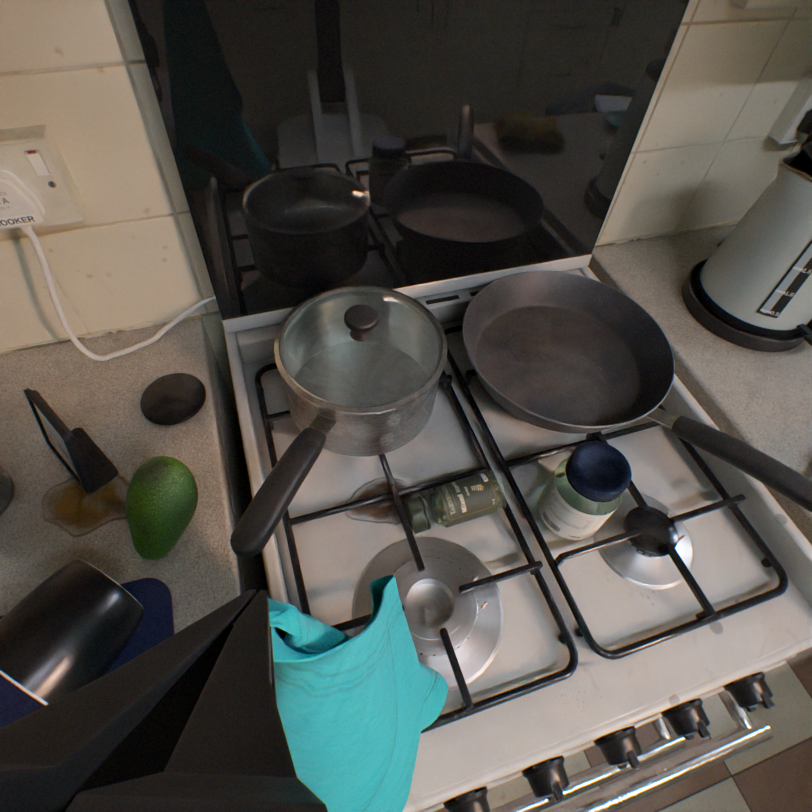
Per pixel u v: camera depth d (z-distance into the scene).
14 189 0.451
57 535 0.504
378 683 0.221
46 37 0.417
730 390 0.652
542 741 0.450
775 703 1.238
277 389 0.671
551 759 0.494
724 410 0.633
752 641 0.506
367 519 0.569
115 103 0.469
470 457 0.622
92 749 0.067
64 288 0.599
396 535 0.560
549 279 0.707
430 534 0.562
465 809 0.443
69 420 0.585
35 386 0.612
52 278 0.584
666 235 0.846
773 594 0.519
